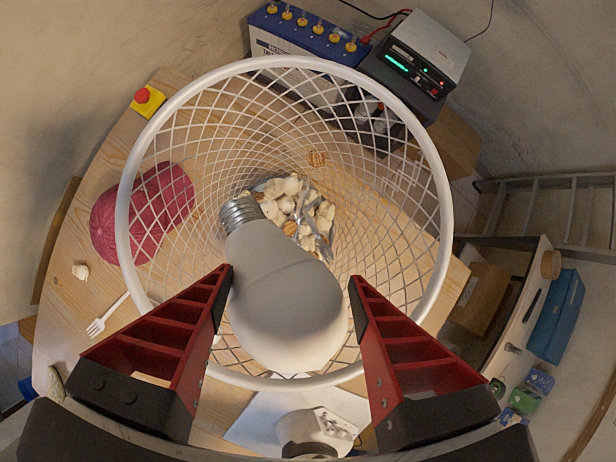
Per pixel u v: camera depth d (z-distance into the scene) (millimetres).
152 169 468
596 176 533
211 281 100
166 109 168
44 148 411
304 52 822
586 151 582
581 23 208
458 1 524
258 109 1226
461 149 1059
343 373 182
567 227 626
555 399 420
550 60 444
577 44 288
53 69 292
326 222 489
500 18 467
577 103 472
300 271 104
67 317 442
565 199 820
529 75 582
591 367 348
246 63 176
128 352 59
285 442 418
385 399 58
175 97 168
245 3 776
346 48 773
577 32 251
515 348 502
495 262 1190
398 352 76
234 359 502
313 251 466
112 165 474
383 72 722
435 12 640
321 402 508
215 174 507
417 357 79
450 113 1059
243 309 98
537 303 565
